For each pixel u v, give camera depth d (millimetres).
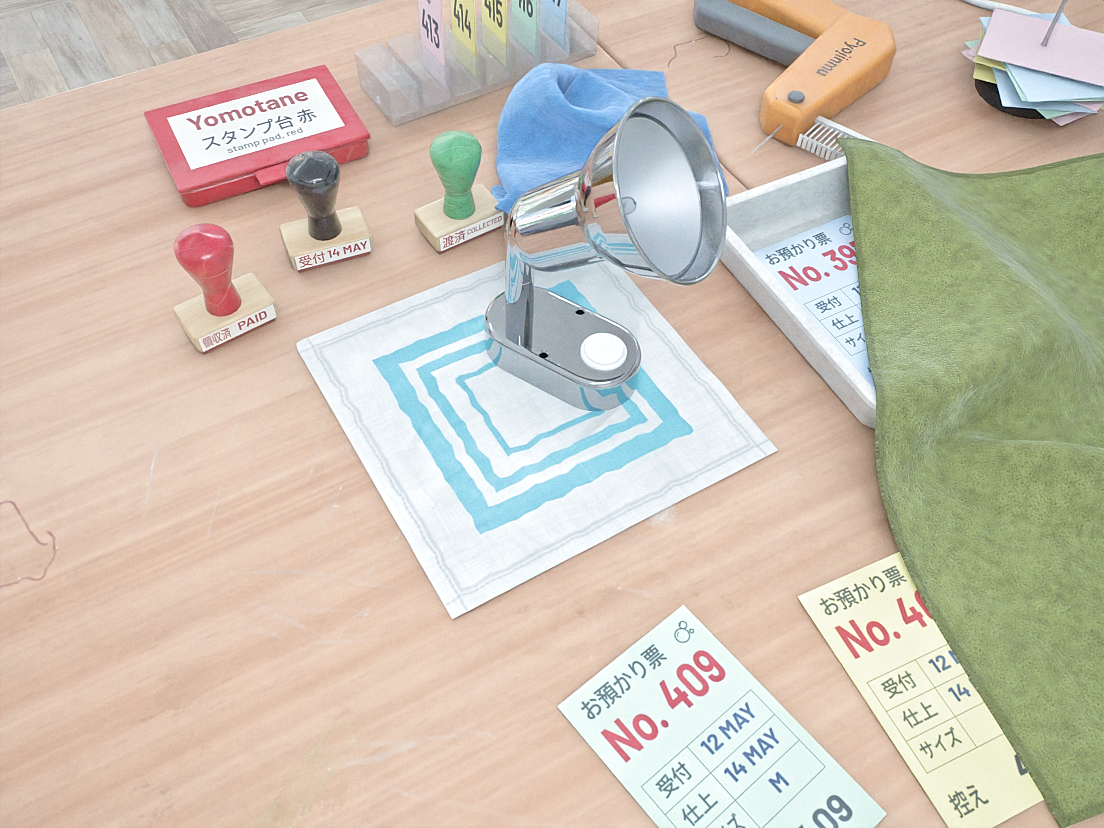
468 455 462
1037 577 430
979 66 627
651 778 377
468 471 457
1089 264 544
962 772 382
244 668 399
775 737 388
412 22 669
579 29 670
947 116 626
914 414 449
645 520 446
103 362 489
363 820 366
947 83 647
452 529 438
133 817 365
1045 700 398
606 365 466
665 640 410
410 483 452
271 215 554
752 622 418
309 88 594
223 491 448
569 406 480
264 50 645
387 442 465
